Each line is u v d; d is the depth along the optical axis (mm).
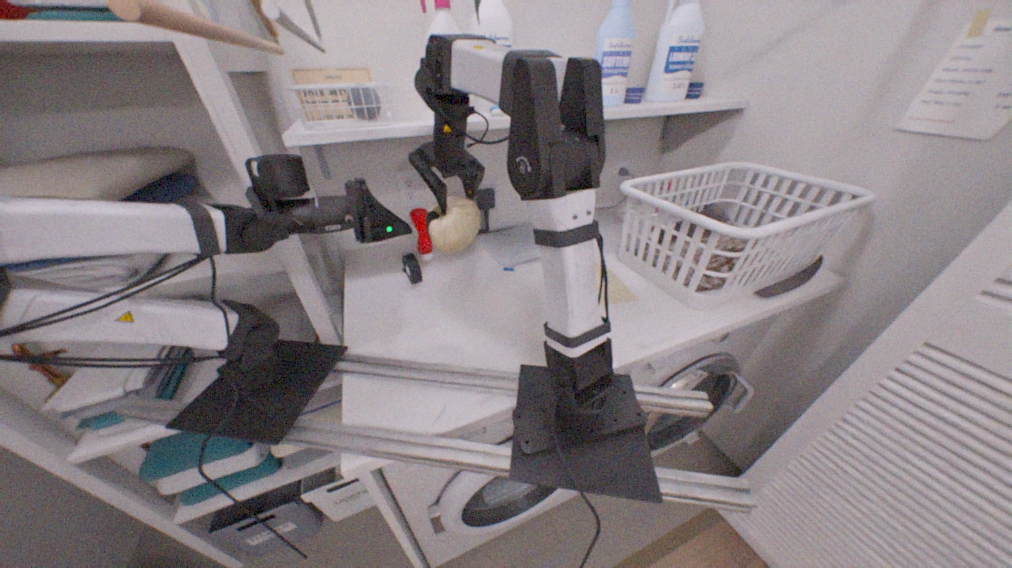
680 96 954
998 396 537
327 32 724
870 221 776
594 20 925
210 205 422
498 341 663
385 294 809
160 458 763
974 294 527
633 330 684
